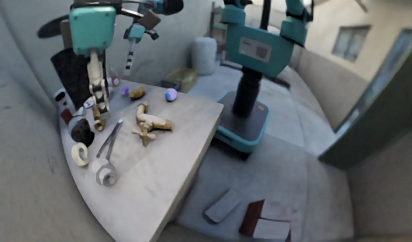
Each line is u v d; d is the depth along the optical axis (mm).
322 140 1023
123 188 156
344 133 496
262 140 1017
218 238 461
